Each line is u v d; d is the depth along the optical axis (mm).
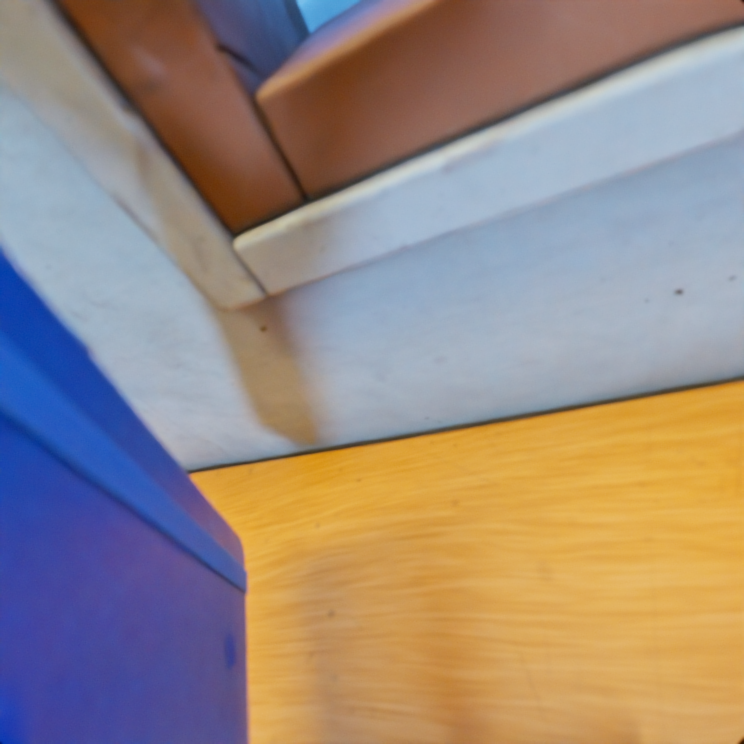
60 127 88
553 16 71
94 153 92
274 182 98
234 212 105
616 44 73
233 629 110
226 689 95
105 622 54
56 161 103
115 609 57
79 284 136
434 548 159
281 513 202
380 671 139
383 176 95
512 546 147
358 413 191
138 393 189
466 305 134
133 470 69
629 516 137
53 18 73
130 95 85
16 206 114
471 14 71
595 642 120
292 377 171
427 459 186
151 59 79
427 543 161
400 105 83
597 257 116
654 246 112
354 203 98
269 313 142
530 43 74
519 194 94
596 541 137
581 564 134
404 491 181
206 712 81
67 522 50
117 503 63
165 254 115
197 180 99
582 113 80
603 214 105
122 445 68
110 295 139
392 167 99
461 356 154
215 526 111
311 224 104
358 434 207
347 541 177
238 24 87
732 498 128
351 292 132
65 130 88
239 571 125
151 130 92
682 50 73
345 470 202
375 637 147
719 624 111
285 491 210
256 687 153
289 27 120
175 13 73
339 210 100
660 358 148
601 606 125
